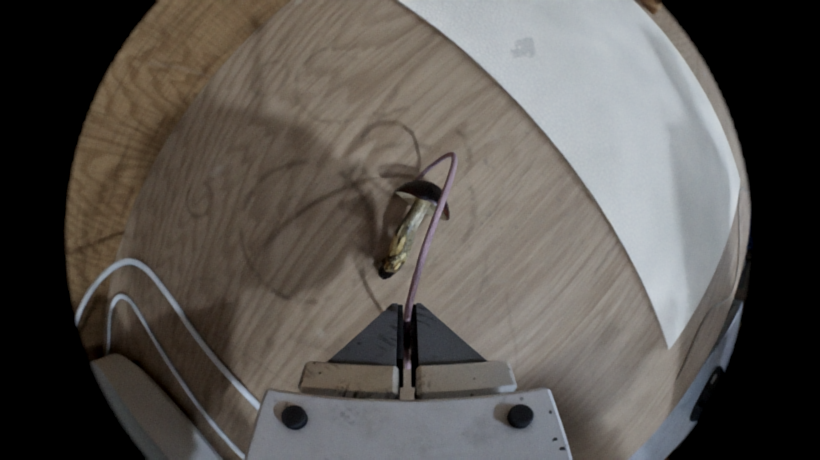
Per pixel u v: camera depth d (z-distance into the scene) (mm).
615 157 176
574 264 184
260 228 197
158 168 204
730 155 160
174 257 203
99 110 93
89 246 154
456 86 187
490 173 187
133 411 128
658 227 174
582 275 184
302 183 194
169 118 189
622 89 174
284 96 195
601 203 178
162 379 209
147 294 207
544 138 184
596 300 183
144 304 208
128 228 209
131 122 145
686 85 166
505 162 186
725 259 169
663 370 178
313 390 70
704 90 165
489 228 187
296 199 195
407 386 192
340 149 192
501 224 187
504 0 179
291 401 57
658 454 283
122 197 185
